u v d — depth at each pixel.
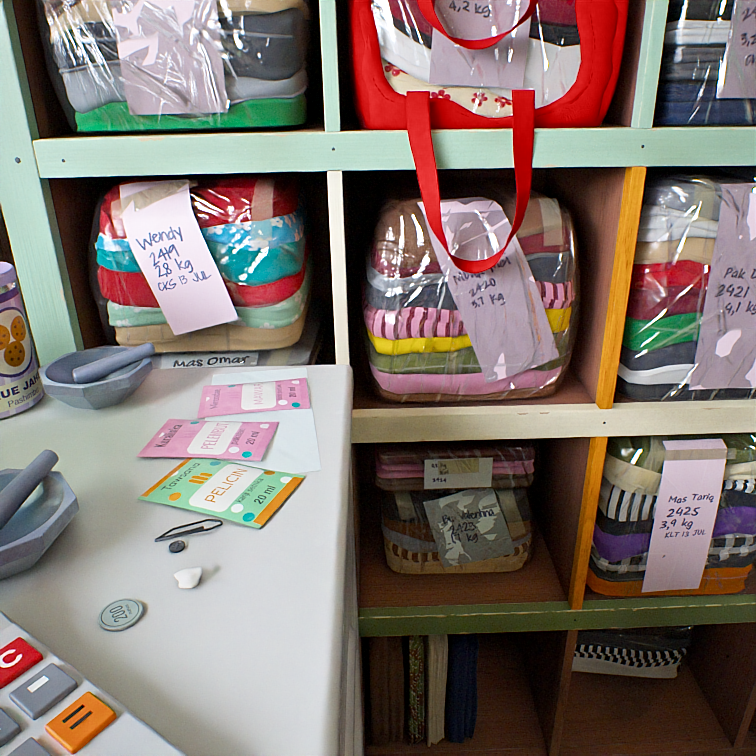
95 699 0.294
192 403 0.632
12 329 0.595
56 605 0.386
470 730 1.124
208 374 0.696
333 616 0.377
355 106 0.719
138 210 0.740
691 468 0.880
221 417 0.604
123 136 0.694
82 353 0.667
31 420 0.604
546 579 1.033
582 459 0.904
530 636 1.233
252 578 0.406
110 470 0.523
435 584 1.027
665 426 0.842
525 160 0.697
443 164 0.700
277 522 0.458
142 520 0.462
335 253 0.739
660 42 0.656
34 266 0.734
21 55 0.660
